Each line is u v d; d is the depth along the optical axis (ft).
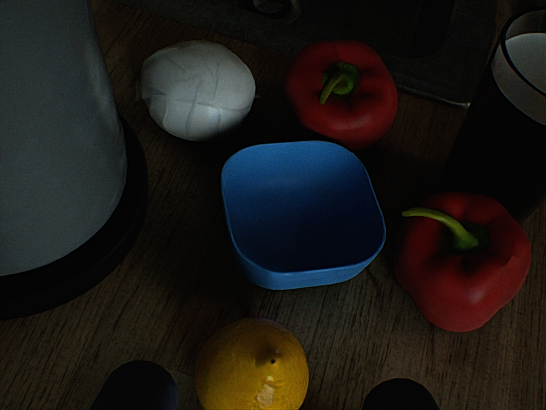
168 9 1.827
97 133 1.145
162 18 1.822
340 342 1.342
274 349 1.063
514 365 1.364
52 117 1.012
